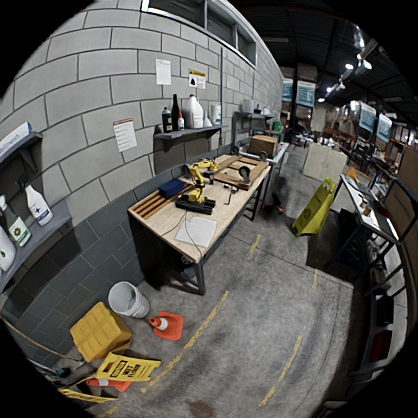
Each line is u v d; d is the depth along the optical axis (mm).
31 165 250
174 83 802
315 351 626
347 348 464
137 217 875
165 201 1012
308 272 1377
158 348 806
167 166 1150
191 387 516
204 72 956
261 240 1825
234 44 1042
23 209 268
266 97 2592
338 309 902
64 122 357
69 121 380
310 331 824
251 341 877
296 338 810
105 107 522
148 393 385
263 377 558
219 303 1203
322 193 1418
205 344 877
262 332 934
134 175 908
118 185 823
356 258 1163
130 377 393
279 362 653
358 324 623
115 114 595
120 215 913
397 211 678
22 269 236
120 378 326
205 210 884
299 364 573
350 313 793
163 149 1040
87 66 270
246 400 372
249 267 1518
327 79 5270
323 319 880
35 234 295
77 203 597
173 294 1265
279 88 3404
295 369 541
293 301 1134
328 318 867
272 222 2094
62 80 204
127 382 419
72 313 589
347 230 1543
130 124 712
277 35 2355
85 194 631
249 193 1097
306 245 1703
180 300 1219
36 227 327
